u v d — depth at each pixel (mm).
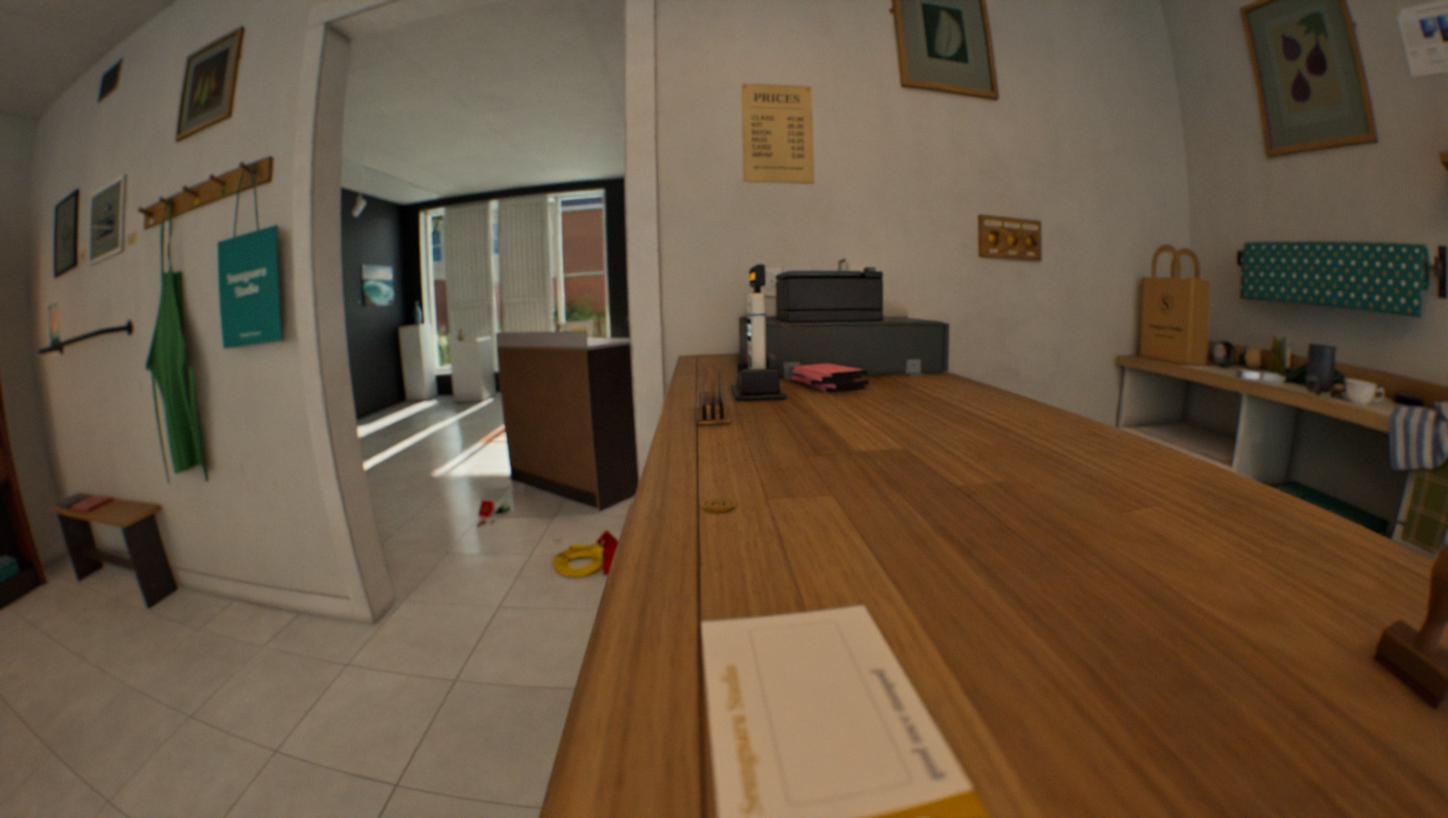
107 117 1095
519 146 4589
